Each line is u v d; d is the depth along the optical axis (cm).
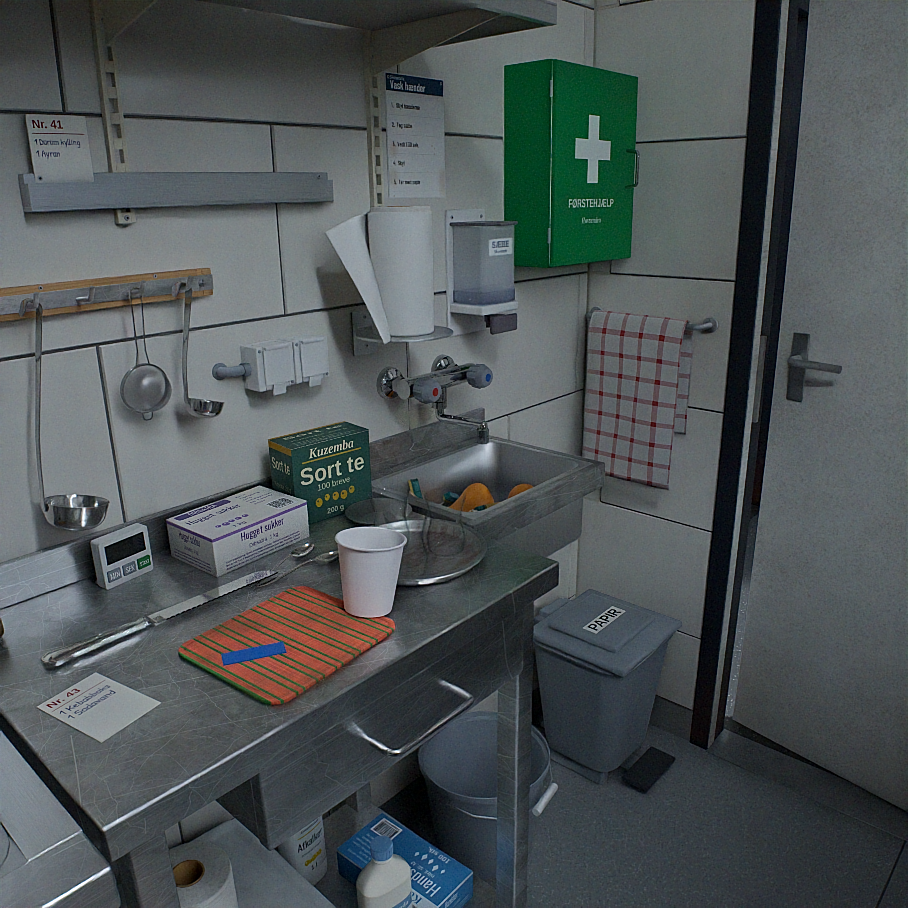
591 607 195.7
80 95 96.4
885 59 147.8
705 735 201.5
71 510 98.0
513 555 113.2
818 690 190.0
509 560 111.7
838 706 186.5
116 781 69.3
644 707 191.7
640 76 169.9
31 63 91.3
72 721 77.4
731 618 195.0
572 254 162.1
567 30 166.9
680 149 168.2
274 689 82.0
